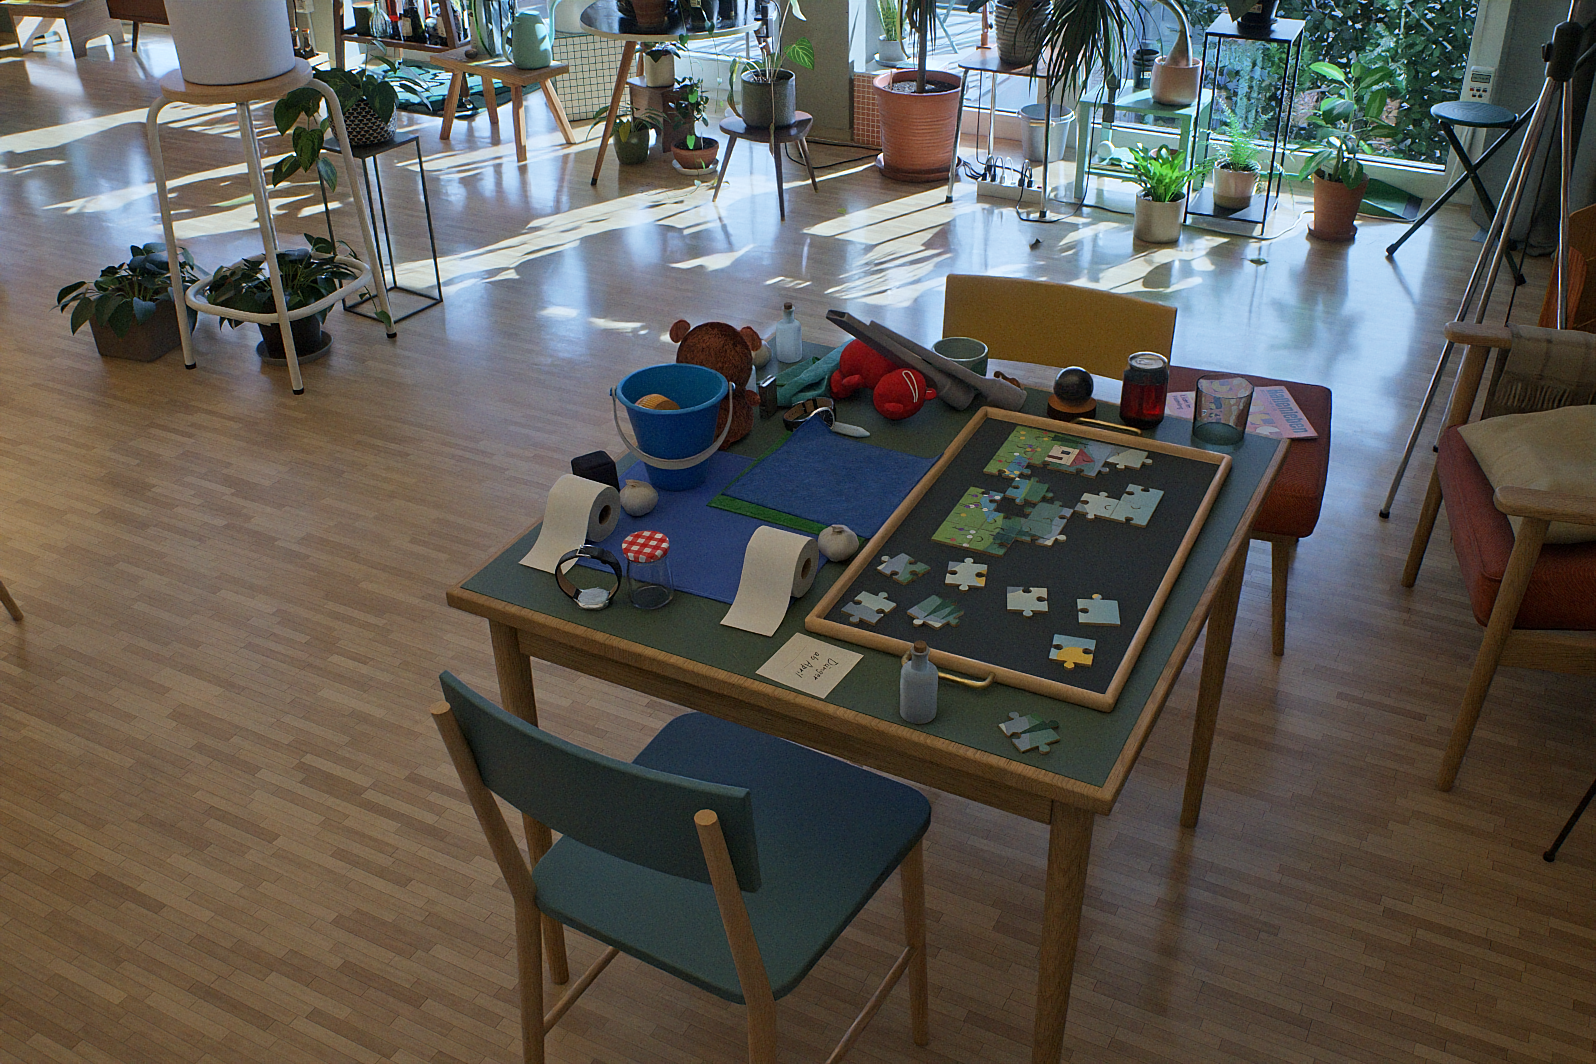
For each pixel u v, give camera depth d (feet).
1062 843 5.268
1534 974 7.262
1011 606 5.849
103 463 11.892
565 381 13.002
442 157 18.354
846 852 5.982
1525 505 7.359
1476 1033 6.971
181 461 11.898
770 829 6.101
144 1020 7.158
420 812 8.391
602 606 5.920
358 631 9.883
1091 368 8.069
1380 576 10.246
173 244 12.764
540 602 5.977
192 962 7.469
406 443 12.090
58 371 13.363
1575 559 7.844
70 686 9.415
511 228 16.211
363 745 8.892
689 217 16.403
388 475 11.650
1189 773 8.010
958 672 5.548
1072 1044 6.974
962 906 7.729
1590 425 8.380
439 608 10.097
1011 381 7.329
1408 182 16.628
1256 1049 6.926
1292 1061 6.864
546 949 7.219
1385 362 13.087
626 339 13.720
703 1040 7.029
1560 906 7.637
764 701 5.498
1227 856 7.999
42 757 8.830
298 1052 6.993
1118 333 7.912
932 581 6.029
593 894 5.806
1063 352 8.107
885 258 15.297
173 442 12.173
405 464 11.795
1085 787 5.007
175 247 12.795
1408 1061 6.847
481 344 13.681
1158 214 15.364
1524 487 8.017
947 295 8.145
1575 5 9.234
